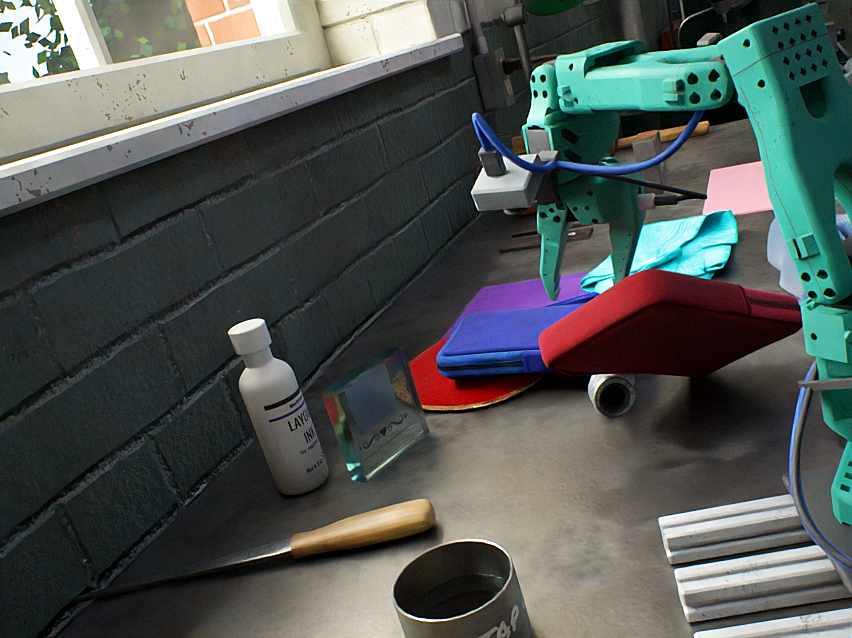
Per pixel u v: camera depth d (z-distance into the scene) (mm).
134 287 692
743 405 606
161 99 1050
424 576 463
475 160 1498
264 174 885
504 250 1165
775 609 413
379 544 561
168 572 586
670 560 462
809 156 396
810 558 414
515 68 1539
